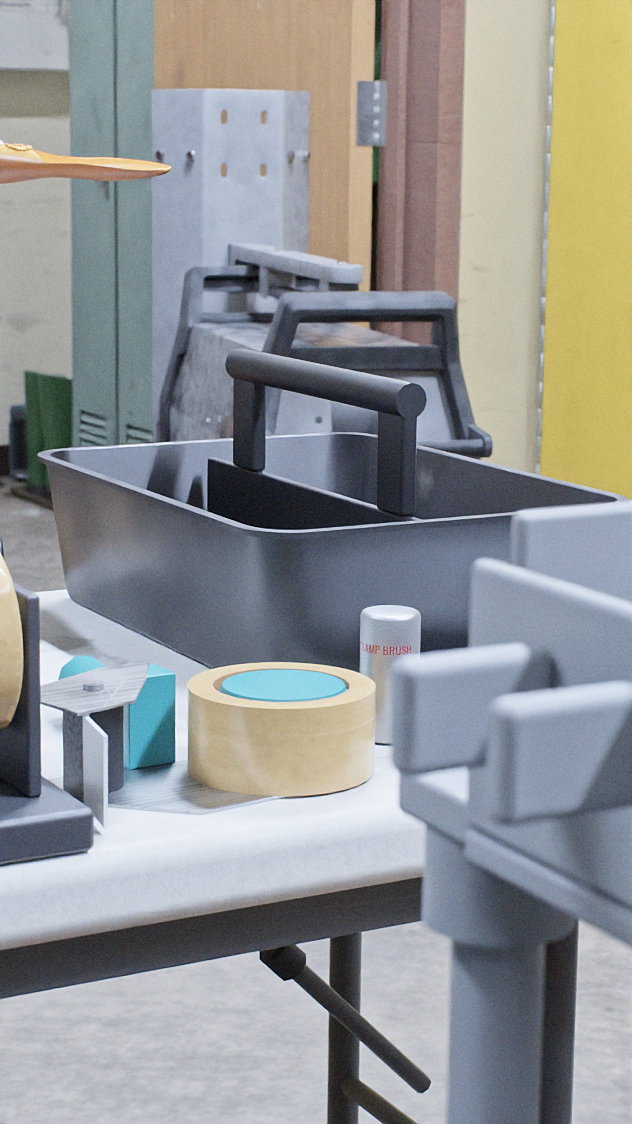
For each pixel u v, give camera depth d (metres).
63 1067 2.614
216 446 1.741
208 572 1.430
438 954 2.987
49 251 6.939
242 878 1.132
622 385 3.763
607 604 0.544
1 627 1.067
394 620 1.273
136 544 1.527
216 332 3.311
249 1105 2.519
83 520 1.606
